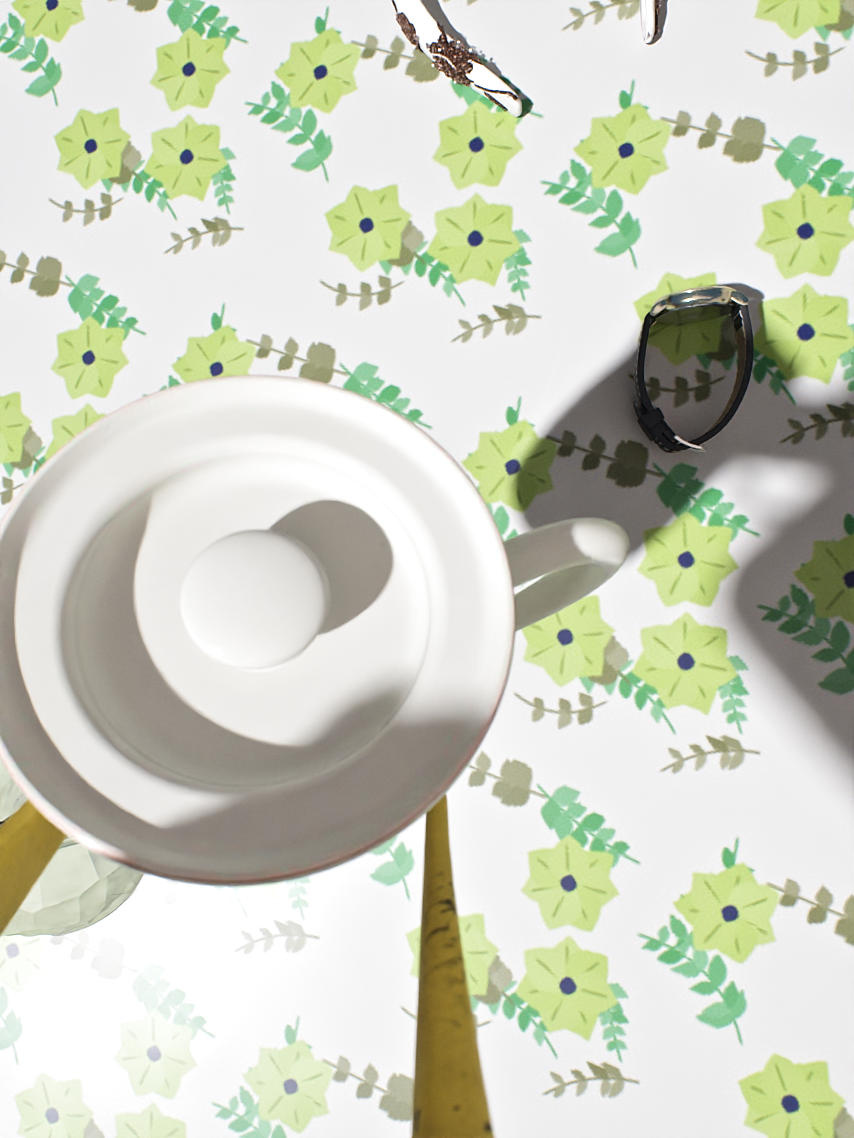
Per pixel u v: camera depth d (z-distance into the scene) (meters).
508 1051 0.396
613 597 0.397
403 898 0.407
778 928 0.378
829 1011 0.373
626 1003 0.388
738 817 0.383
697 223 0.397
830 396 0.384
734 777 0.384
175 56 0.446
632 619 0.395
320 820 0.109
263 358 0.431
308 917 0.415
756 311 0.391
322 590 0.120
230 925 0.422
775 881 0.379
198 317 0.438
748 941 0.380
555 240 0.408
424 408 0.416
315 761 0.119
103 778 0.108
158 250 0.443
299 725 0.122
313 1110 0.411
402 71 0.425
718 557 0.389
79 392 0.448
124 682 0.122
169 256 0.442
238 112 0.439
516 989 0.397
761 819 0.381
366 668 0.127
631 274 0.401
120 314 0.446
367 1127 0.406
